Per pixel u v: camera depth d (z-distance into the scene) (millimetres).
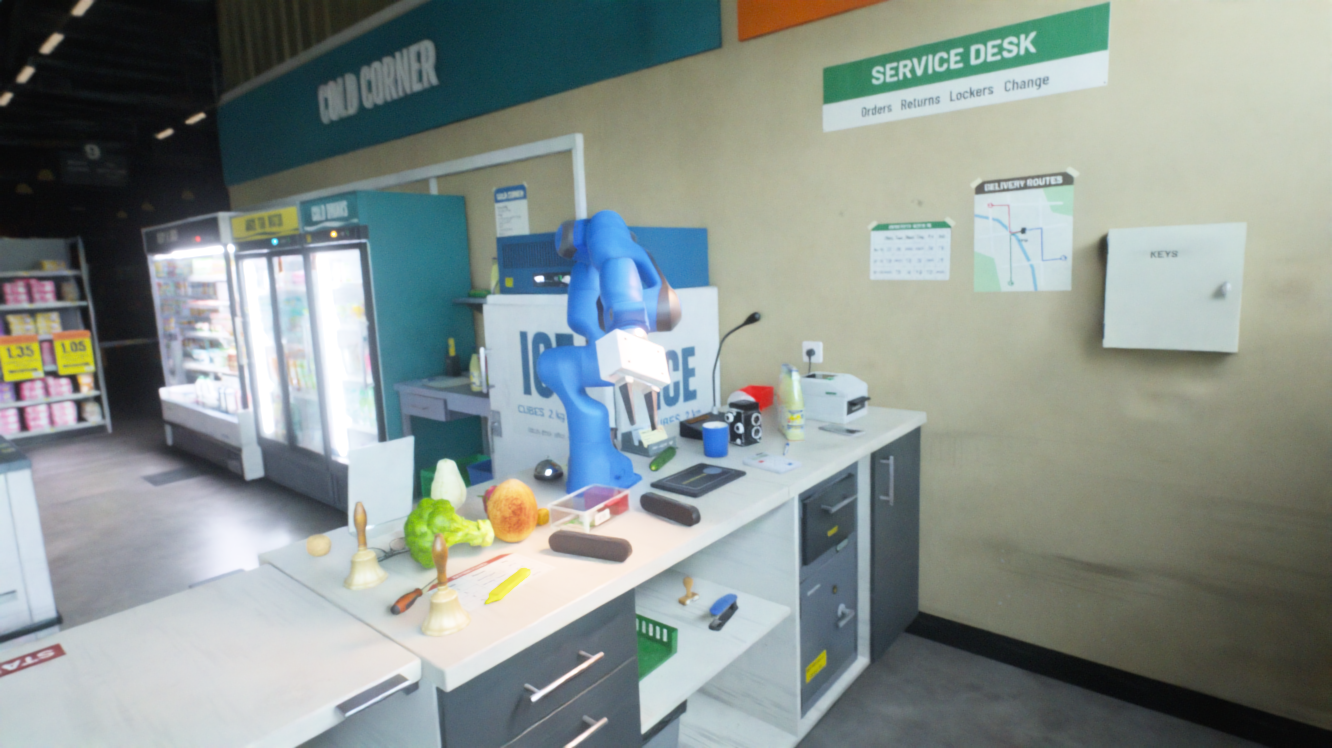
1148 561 2216
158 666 1079
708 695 2236
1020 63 2257
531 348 2875
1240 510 2049
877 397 2731
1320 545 1945
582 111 3553
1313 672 1992
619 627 1364
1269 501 2004
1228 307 1936
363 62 4793
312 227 4112
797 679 2004
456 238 4189
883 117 2565
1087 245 2208
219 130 6624
